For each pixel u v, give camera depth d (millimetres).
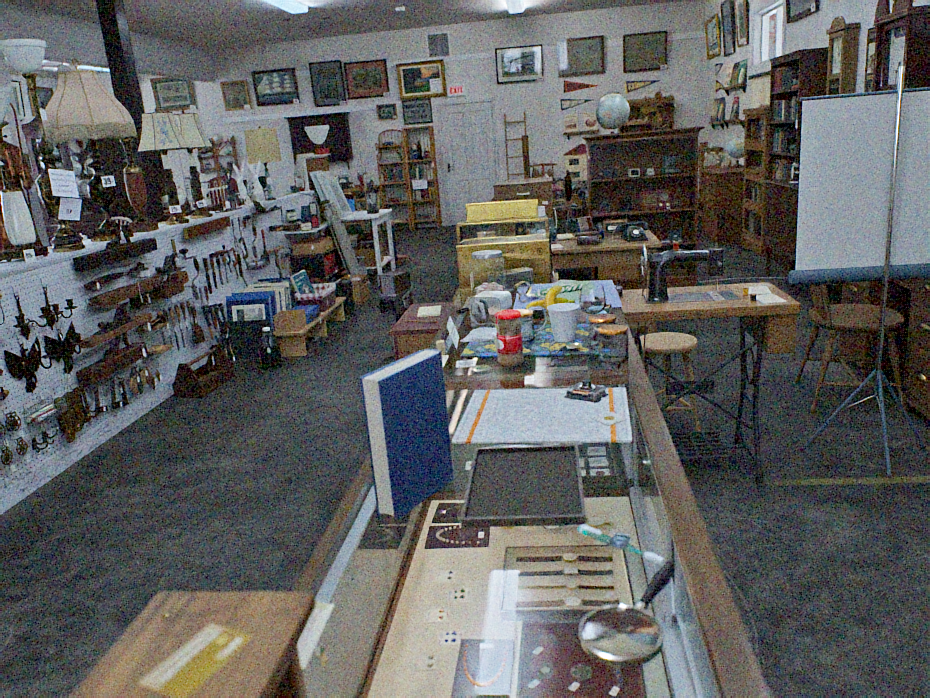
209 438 4027
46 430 3648
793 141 7042
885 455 2994
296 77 12472
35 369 3574
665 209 6516
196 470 3626
